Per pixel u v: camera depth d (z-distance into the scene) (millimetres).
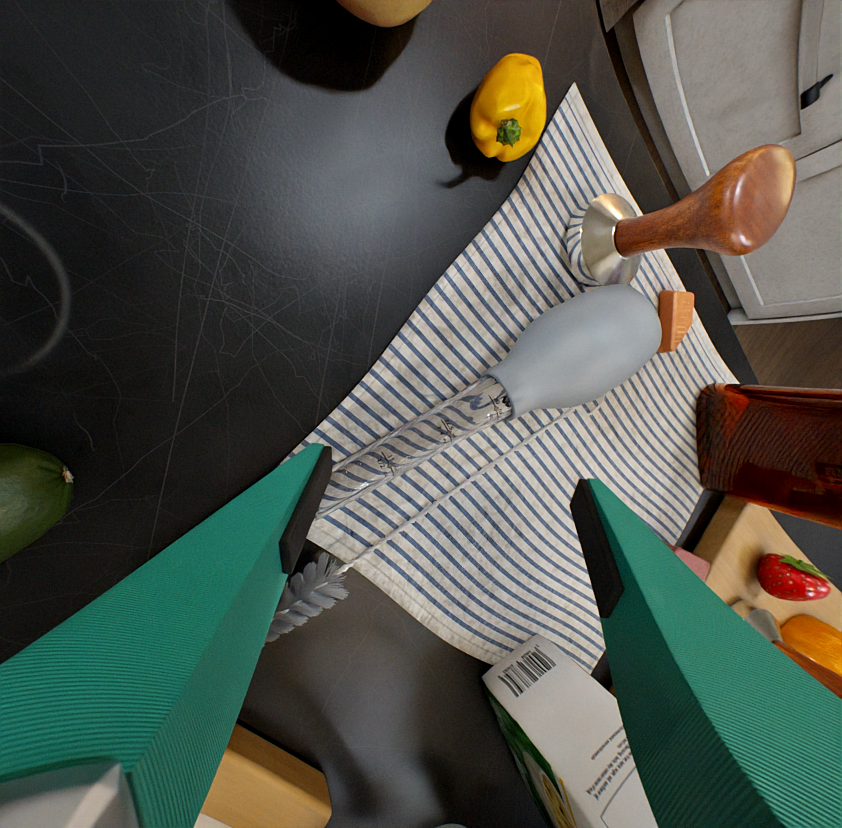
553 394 225
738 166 193
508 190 249
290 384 212
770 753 55
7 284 164
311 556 229
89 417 179
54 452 176
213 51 181
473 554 273
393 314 230
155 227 180
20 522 136
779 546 393
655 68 1313
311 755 245
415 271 232
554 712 248
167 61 175
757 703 60
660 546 86
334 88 202
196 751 59
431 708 277
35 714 52
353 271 218
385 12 176
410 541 252
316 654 238
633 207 290
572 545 309
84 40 167
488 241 246
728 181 192
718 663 63
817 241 1419
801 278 1517
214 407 199
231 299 196
